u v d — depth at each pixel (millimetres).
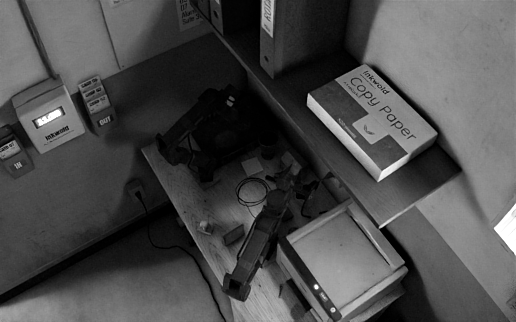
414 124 1219
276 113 2172
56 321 2428
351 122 1215
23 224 2095
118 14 1562
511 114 973
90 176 2144
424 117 1259
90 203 2293
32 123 1552
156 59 1851
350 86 1282
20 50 1439
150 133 2174
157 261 2644
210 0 1400
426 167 1210
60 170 1991
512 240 1032
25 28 1390
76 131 1714
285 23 1198
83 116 1844
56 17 1434
